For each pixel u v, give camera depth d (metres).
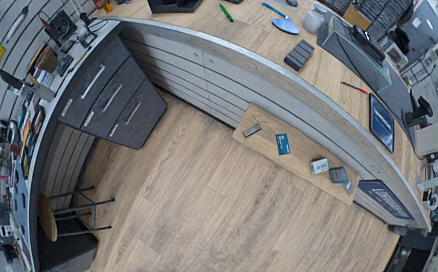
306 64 0.342
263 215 0.983
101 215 0.944
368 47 0.249
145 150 1.103
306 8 0.436
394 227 0.673
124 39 0.642
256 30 0.371
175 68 0.700
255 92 0.537
